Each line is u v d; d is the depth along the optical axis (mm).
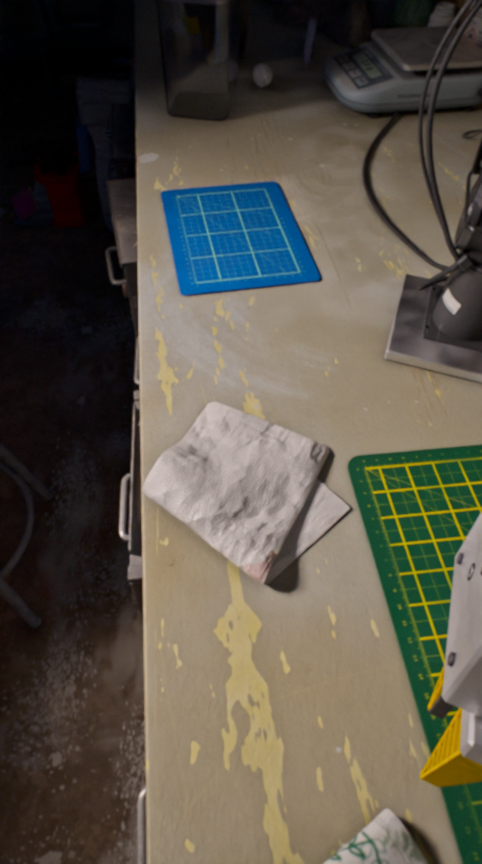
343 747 352
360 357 570
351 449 497
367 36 1114
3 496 1508
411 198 764
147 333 589
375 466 482
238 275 648
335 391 541
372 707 367
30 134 2830
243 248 681
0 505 1490
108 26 3229
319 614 405
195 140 863
